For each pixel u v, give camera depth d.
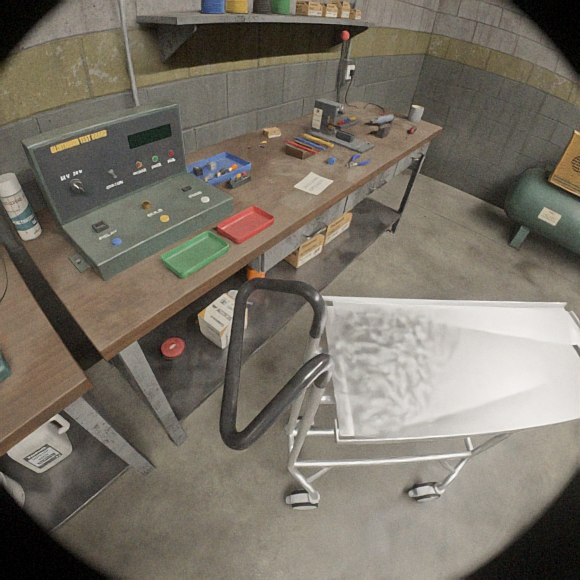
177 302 0.754
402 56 2.461
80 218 0.855
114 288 0.756
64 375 0.630
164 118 0.912
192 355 1.407
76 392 0.625
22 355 0.649
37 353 0.658
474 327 0.746
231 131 1.484
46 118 0.851
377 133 1.665
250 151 1.399
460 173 3.193
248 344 1.473
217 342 1.426
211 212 0.949
